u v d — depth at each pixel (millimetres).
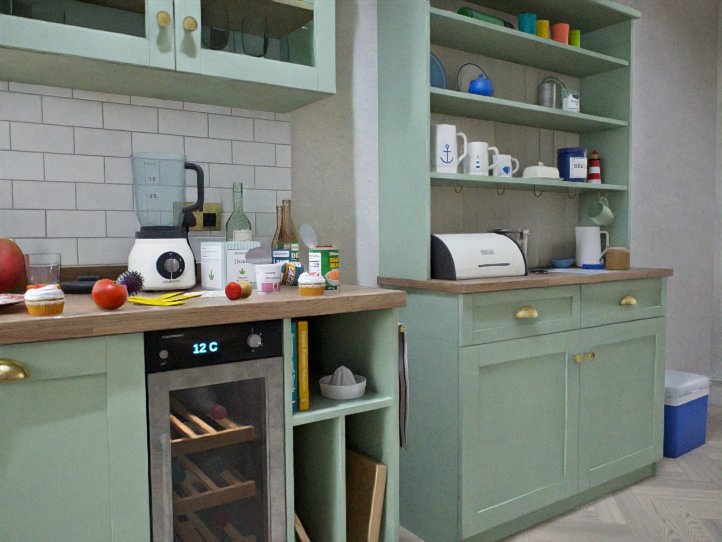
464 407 1865
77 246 1619
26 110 1537
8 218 1525
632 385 2401
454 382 1883
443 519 1951
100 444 1124
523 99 2579
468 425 1878
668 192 3294
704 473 2587
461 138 2385
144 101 1702
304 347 1405
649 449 2479
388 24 2095
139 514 1162
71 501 1099
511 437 2005
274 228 1948
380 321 1536
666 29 3219
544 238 2694
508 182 2194
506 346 1961
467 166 2183
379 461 1564
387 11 2097
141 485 1162
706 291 3579
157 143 1728
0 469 1032
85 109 1616
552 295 2083
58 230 1591
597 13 2508
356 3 2099
